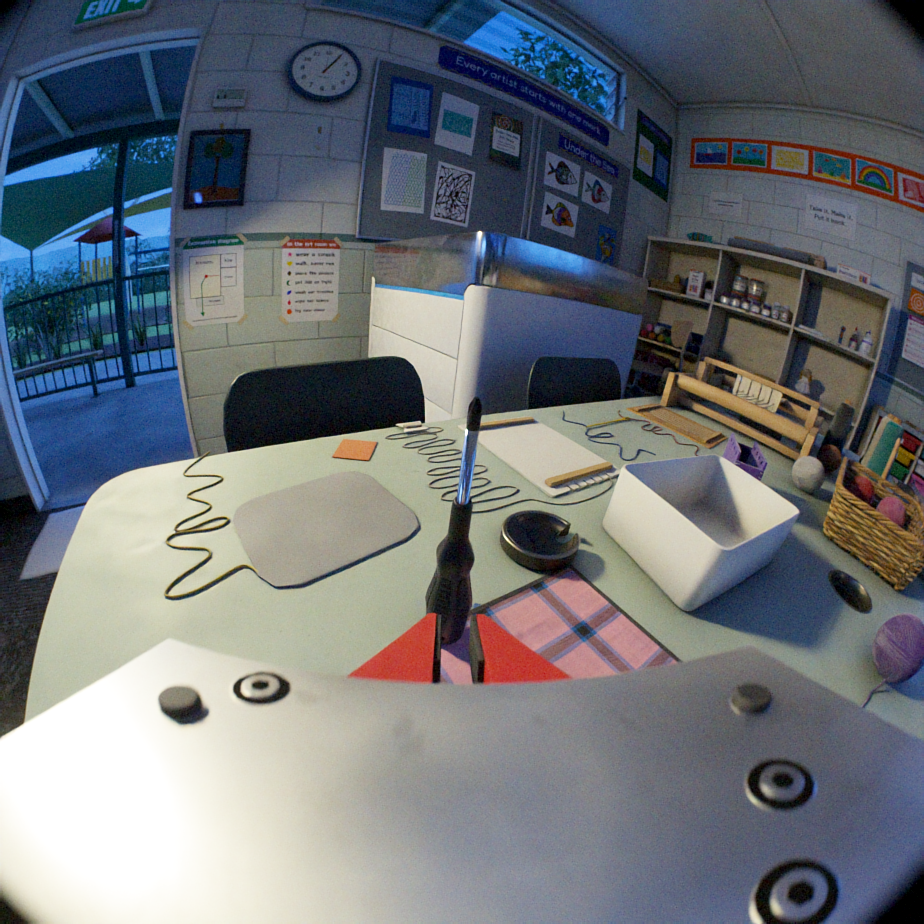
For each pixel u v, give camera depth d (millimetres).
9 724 285
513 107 1342
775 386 657
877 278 1066
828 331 1490
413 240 945
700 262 2198
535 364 716
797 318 1515
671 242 2067
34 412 1878
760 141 1392
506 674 79
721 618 233
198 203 959
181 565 232
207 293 1157
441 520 331
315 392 522
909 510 308
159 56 917
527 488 396
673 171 2102
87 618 162
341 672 186
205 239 1053
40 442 1492
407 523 318
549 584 265
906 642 115
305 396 514
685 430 642
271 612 215
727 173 1738
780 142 1265
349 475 379
